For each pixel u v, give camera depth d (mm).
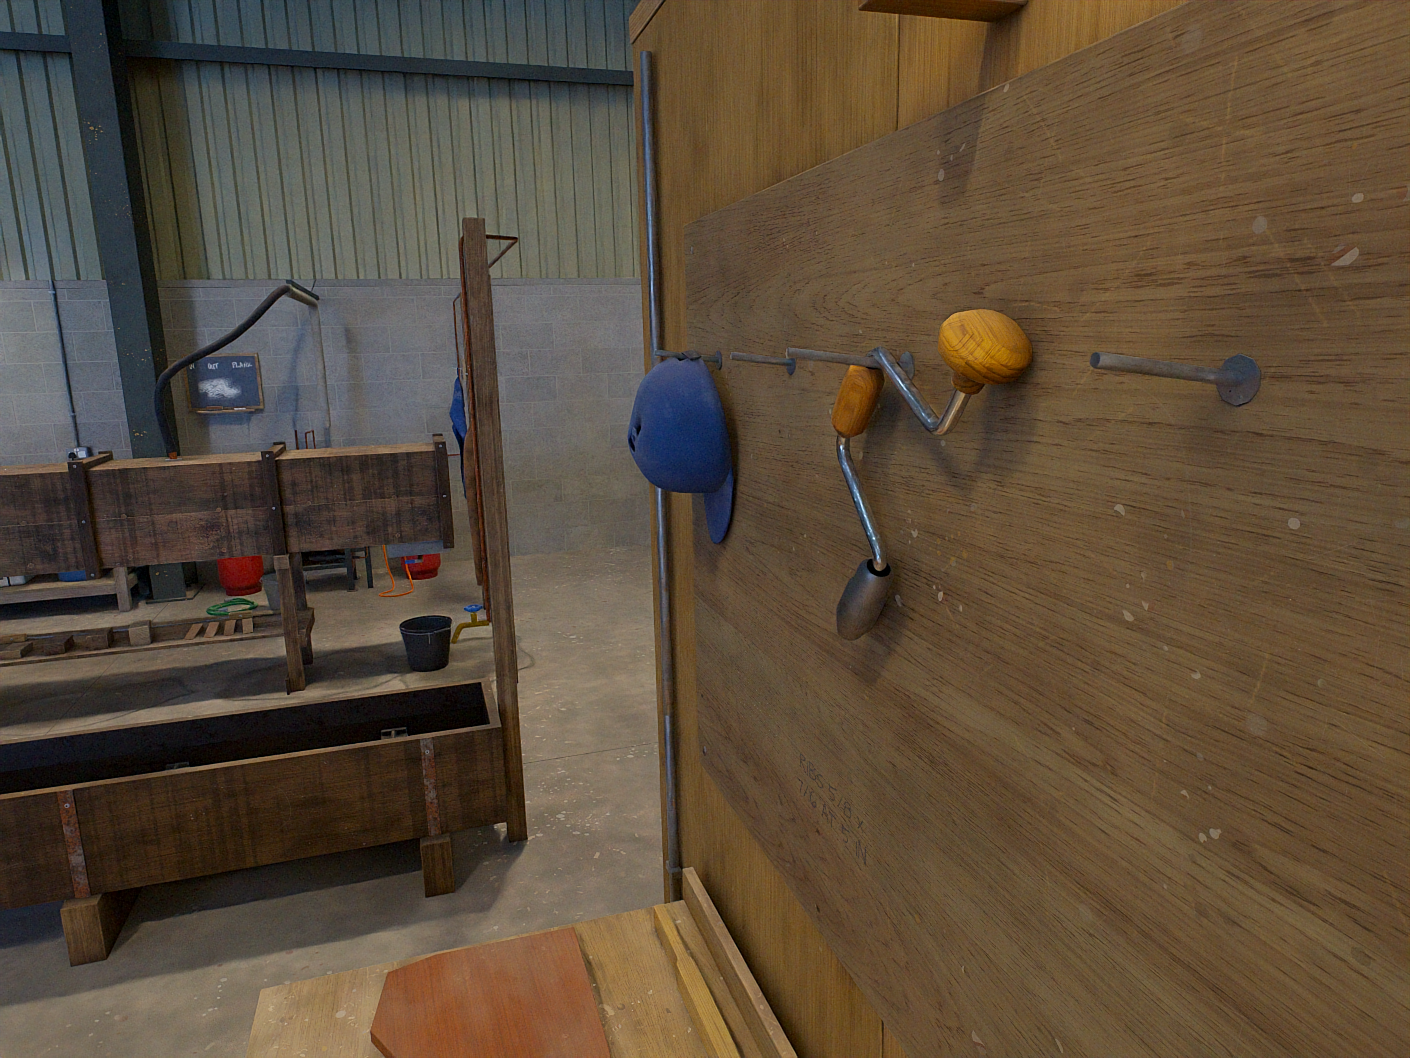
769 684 1161
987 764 711
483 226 3032
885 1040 969
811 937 1148
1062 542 606
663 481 1212
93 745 3195
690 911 1566
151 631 4929
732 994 1364
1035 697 647
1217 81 464
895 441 805
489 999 1323
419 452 5051
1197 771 513
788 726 1110
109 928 2889
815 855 1062
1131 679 556
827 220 896
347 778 3019
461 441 6304
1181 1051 543
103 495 4626
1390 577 401
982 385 628
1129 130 521
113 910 2936
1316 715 441
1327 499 426
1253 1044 492
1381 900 418
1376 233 395
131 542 4703
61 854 2798
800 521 1022
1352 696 423
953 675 747
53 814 2771
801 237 956
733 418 1207
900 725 840
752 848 1343
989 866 720
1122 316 538
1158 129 502
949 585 741
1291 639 450
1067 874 630
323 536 4979
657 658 1813
